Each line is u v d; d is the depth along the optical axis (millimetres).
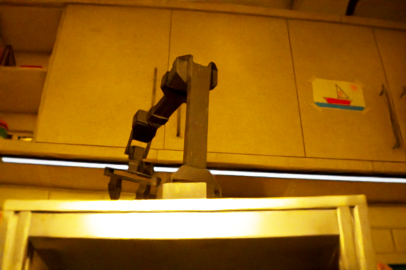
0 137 1874
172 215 675
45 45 2408
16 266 638
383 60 2201
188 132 1009
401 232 2081
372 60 2193
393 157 1907
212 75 1130
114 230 666
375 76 2140
